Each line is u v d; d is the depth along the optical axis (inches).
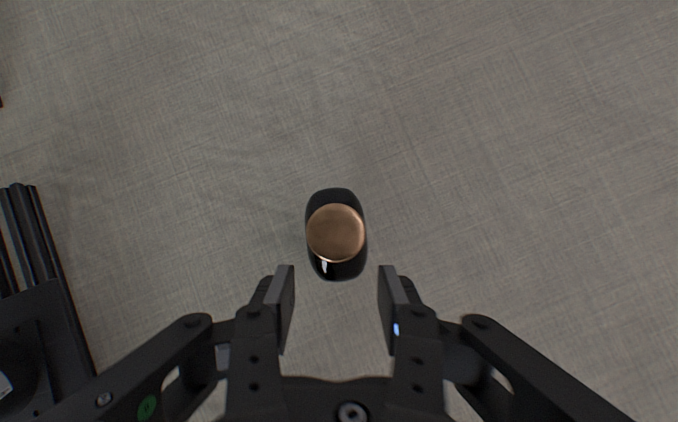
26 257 11.40
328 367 11.71
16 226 11.51
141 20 13.01
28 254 11.50
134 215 12.29
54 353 10.83
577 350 11.70
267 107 12.63
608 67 12.66
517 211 12.18
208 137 12.54
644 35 12.77
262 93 12.69
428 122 12.52
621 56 12.70
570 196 12.21
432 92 12.63
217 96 12.69
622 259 11.98
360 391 3.06
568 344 11.72
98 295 12.02
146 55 12.87
